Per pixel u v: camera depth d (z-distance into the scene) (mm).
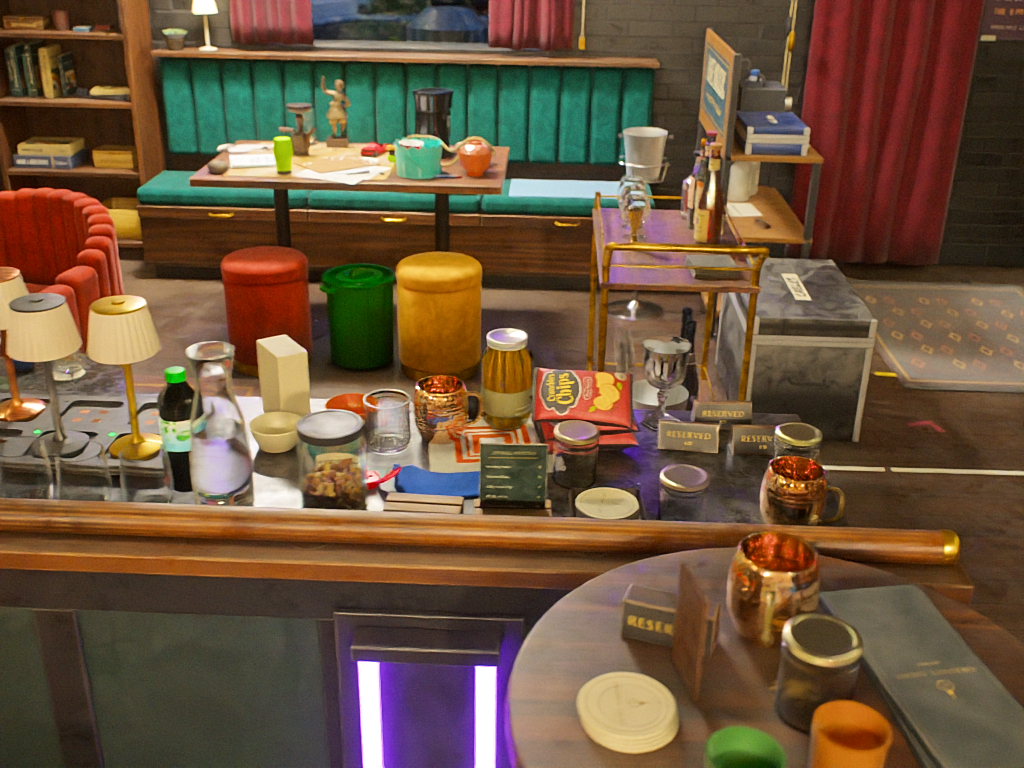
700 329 4933
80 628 1560
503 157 4643
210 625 1549
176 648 1568
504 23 5330
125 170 5539
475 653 1467
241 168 4374
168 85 5517
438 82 5469
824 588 1282
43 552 1488
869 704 1100
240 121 5576
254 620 1542
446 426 1889
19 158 5530
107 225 3759
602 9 5389
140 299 1764
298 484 1785
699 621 1065
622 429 1864
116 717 1624
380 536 1503
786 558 1221
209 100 5539
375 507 1724
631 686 1094
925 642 1160
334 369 4460
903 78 5302
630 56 5475
